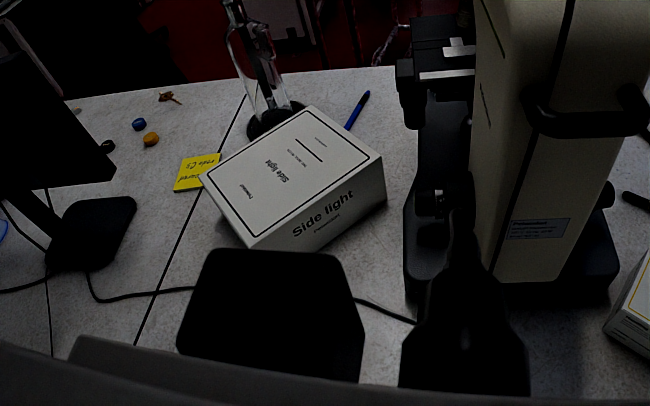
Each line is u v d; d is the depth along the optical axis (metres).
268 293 0.109
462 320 0.100
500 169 0.268
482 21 0.268
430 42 0.438
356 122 0.687
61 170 0.516
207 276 0.117
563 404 0.062
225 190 0.525
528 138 0.240
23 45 2.385
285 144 0.555
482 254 0.357
